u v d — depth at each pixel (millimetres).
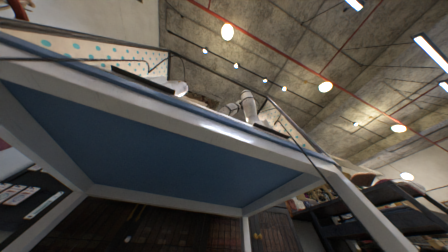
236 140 253
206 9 1587
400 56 1976
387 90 2693
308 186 403
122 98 197
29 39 265
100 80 211
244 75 2546
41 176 996
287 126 687
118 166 434
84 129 307
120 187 574
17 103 252
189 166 421
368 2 1784
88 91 184
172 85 424
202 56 2322
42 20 832
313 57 2290
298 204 1761
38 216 516
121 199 554
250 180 485
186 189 568
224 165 410
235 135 262
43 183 968
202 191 580
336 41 2114
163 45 2213
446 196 3422
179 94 459
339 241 1419
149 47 628
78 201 494
